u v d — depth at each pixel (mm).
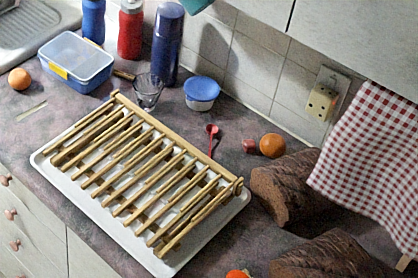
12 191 1692
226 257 1335
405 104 983
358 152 1085
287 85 1526
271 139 1511
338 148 1113
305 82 1478
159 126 1513
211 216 1408
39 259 1800
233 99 1688
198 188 1466
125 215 1414
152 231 1344
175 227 1388
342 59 974
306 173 1377
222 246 1355
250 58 1577
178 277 1303
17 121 1641
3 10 1952
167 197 1448
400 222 1084
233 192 1397
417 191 1025
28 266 1917
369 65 942
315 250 1246
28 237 1779
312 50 1417
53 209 1448
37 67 1797
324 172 1167
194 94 1628
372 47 923
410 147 1008
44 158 1541
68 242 1554
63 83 1745
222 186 1435
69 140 1583
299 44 1437
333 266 1210
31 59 1823
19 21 1926
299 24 1005
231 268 1316
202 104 1631
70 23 1908
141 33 1781
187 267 1320
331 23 957
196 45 1710
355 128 1062
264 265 1320
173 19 1563
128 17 1712
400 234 1093
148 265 1301
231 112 1652
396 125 999
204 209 1339
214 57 1678
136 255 1318
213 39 1647
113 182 1426
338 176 1146
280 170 1390
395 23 877
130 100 1691
